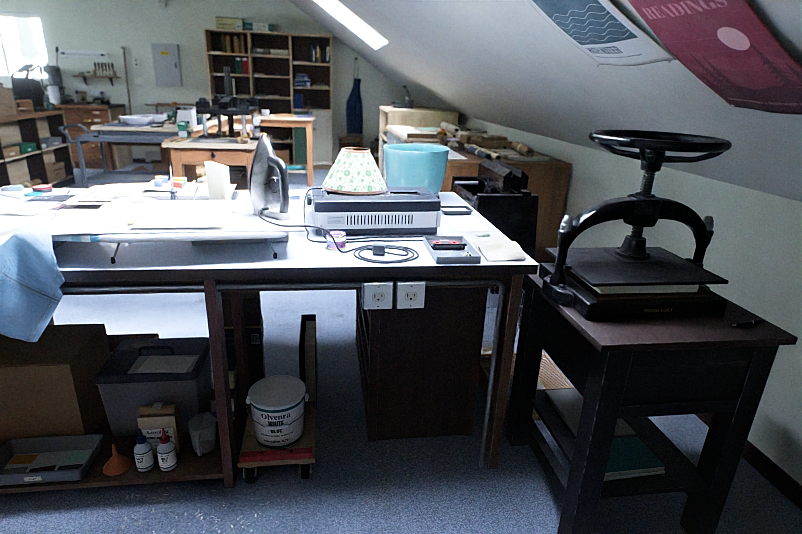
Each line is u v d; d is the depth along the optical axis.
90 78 7.348
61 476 1.625
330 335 2.785
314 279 1.533
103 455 1.758
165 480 1.676
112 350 2.466
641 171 2.591
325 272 1.467
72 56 7.186
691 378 1.370
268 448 1.767
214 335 1.519
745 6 1.017
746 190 1.948
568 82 2.231
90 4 7.032
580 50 1.817
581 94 2.261
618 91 1.930
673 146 1.230
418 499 1.710
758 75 1.193
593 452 1.398
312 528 1.583
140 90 7.495
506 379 1.725
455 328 1.847
